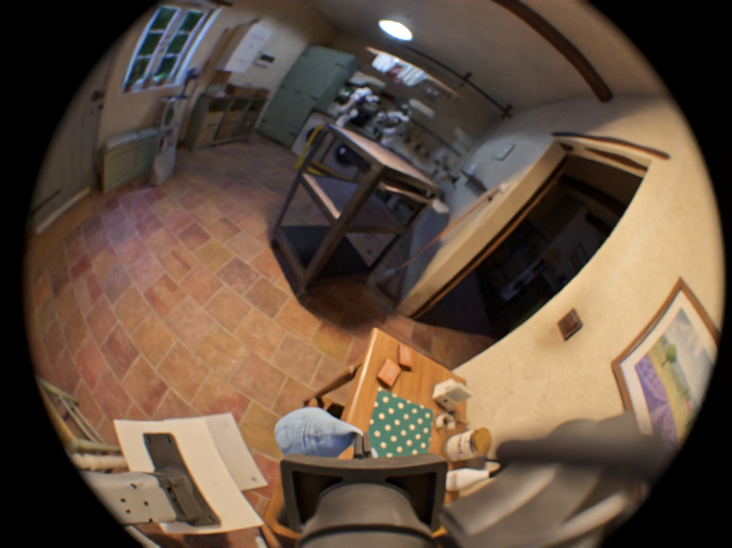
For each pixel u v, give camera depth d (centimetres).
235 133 230.8
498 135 217.1
